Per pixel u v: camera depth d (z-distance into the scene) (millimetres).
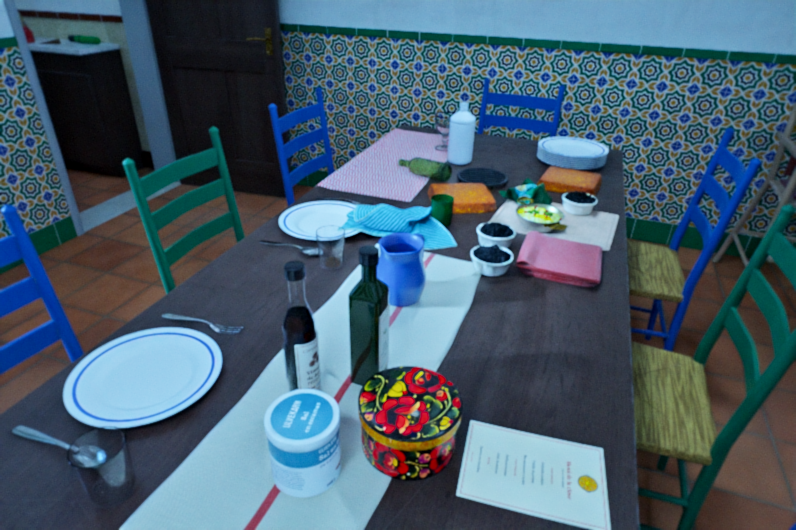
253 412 883
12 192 2651
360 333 881
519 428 865
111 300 2489
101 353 982
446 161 2044
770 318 1196
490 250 1288
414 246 1171
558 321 1130
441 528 708
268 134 3417
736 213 2899
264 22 3060
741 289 1346
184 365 976
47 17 3756
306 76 3423
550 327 1110
